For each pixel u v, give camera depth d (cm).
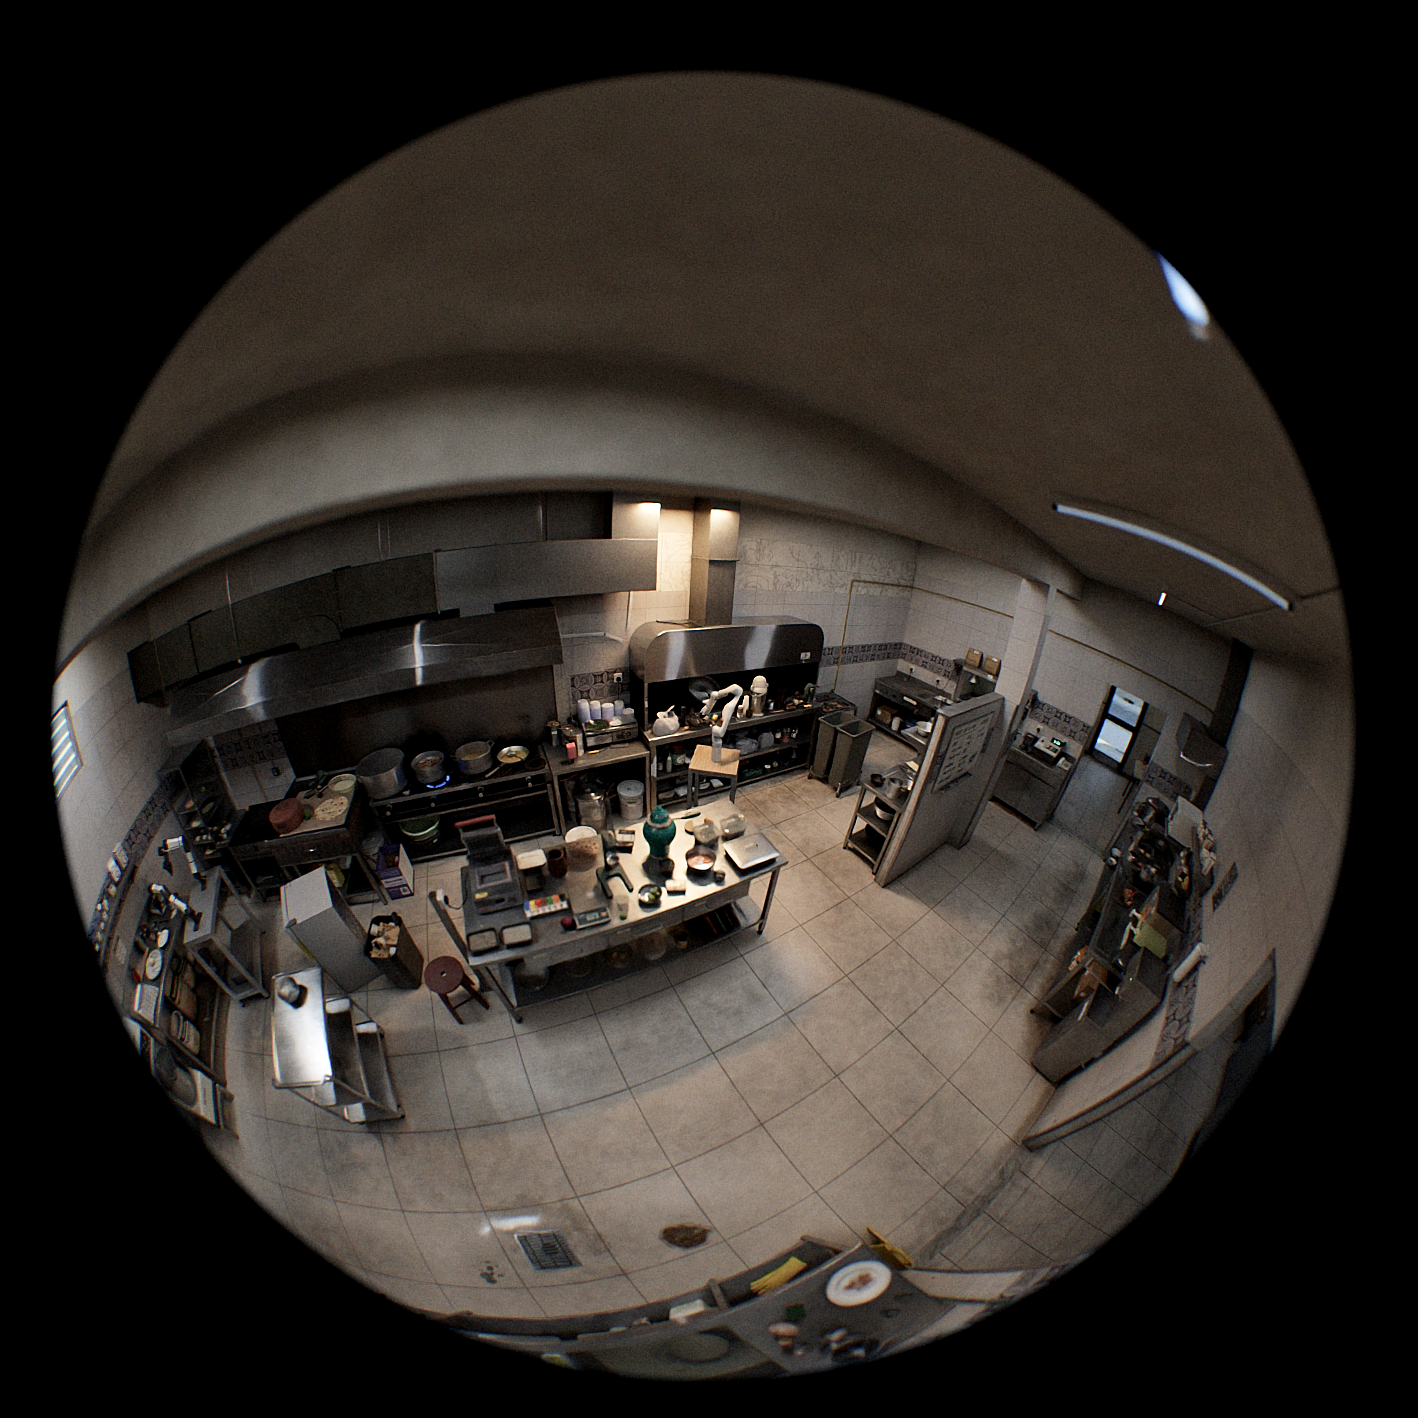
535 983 222.1
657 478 89.4
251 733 219.9
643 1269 65.7
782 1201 111.9
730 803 317.2
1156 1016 80.4
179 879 118.4
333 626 213.5
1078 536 155.2
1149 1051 62.9
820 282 34.5
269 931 189.4
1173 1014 64.3
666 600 400.4
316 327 18.4
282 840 196.0
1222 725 154.7
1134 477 52.0
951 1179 99.9
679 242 27.2
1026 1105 129.5
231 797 215.9
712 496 123.6
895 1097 167.8
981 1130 126.3
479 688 341.5
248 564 169.9
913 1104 160.1
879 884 348.6
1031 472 94.1
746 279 36.6
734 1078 191.6
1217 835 117.8
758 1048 211.6
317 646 210.5
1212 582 74.6
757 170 11.6
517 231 19.1
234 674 166.3
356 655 222.6
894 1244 66.9
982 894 326.9
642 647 371.9
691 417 85.2
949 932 290.8
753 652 425.9
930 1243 58.2
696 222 22.6
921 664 605.1
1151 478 45.5
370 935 197.3
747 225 22.8
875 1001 239.5
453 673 256.9
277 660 190.5
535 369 62.6
